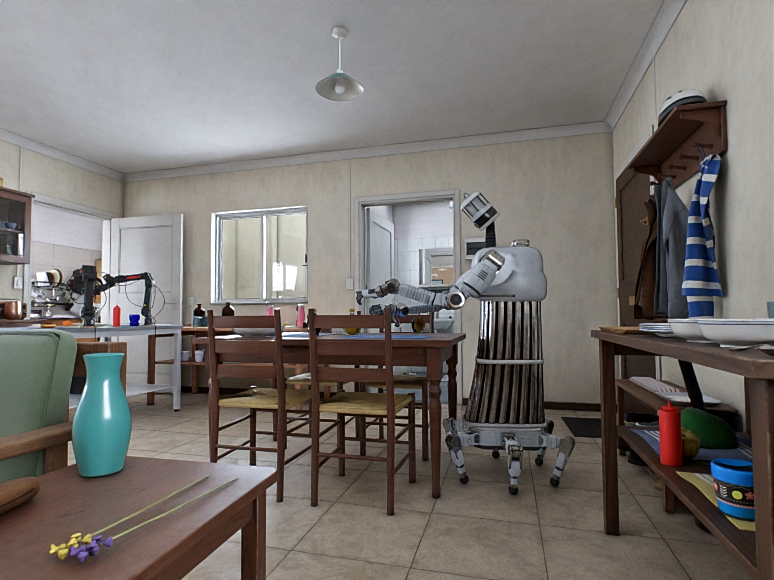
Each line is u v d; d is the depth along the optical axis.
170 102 3.672
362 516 1.960
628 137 3.576
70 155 4.835
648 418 2.558
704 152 2.172
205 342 2.452
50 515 0.700
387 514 1.972
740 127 1.881
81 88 3.440
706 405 1.980
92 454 0.855
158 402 4.607
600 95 3.597
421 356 2.197
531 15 2.631
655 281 2.643
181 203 5.338
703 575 1.502
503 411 2.363
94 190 5.170
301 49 2.953
